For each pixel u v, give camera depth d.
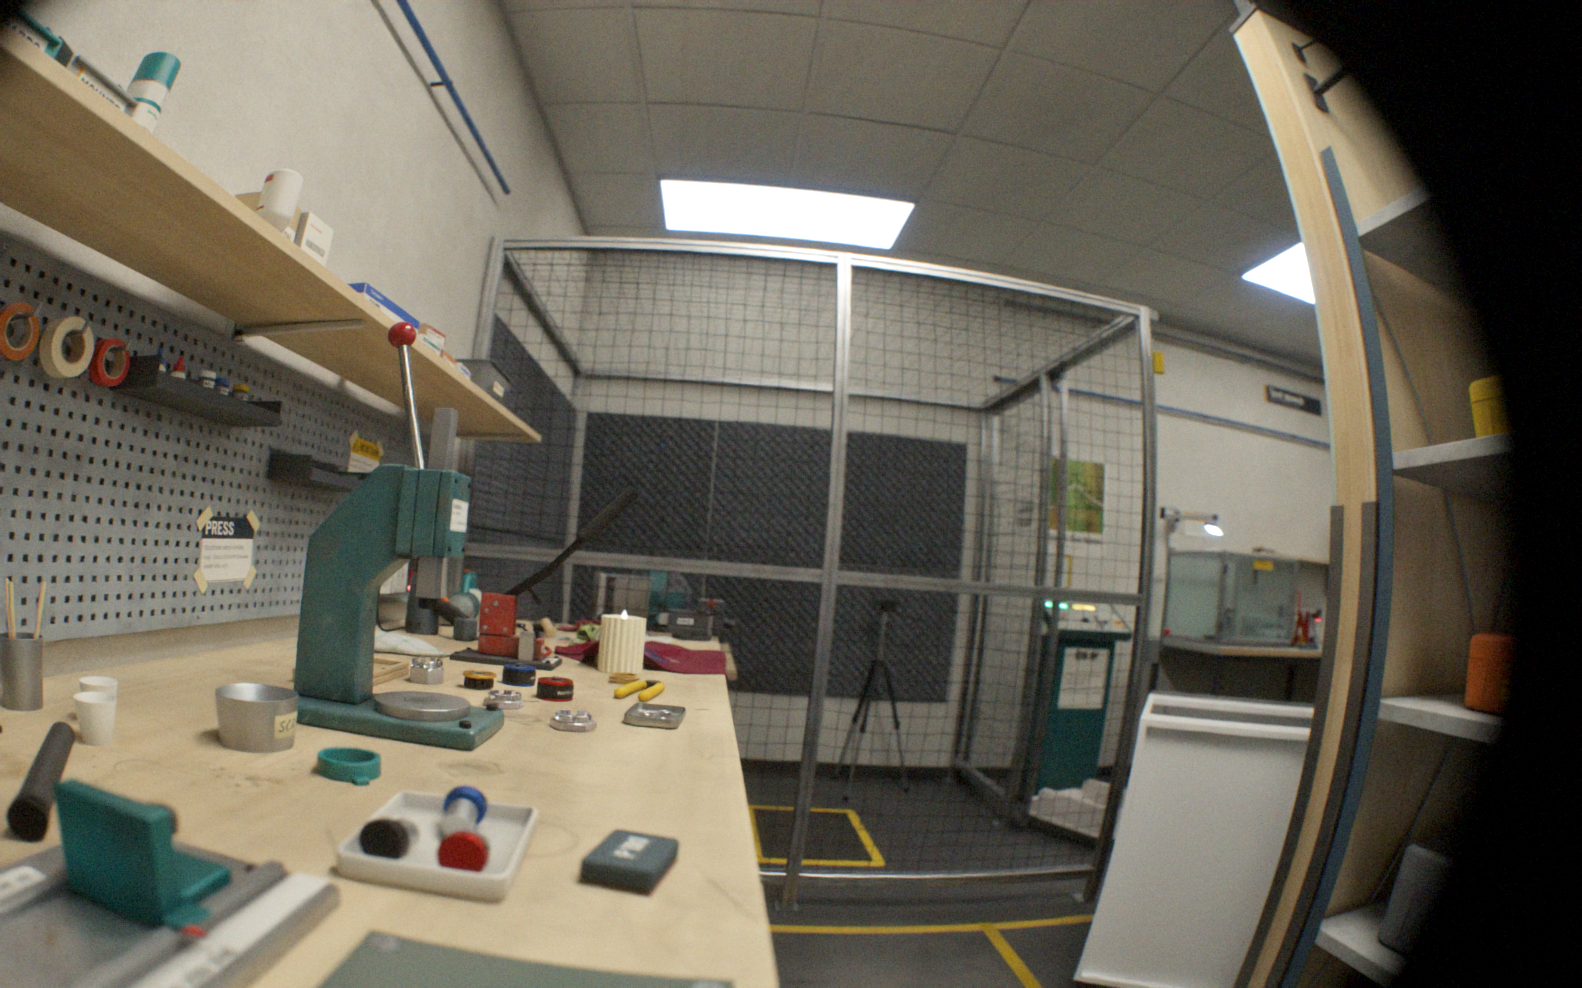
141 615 0.883
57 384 0.646
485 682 1.024
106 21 0.534
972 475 3.854
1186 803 1.363
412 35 1.366
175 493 0.911
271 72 0.922
